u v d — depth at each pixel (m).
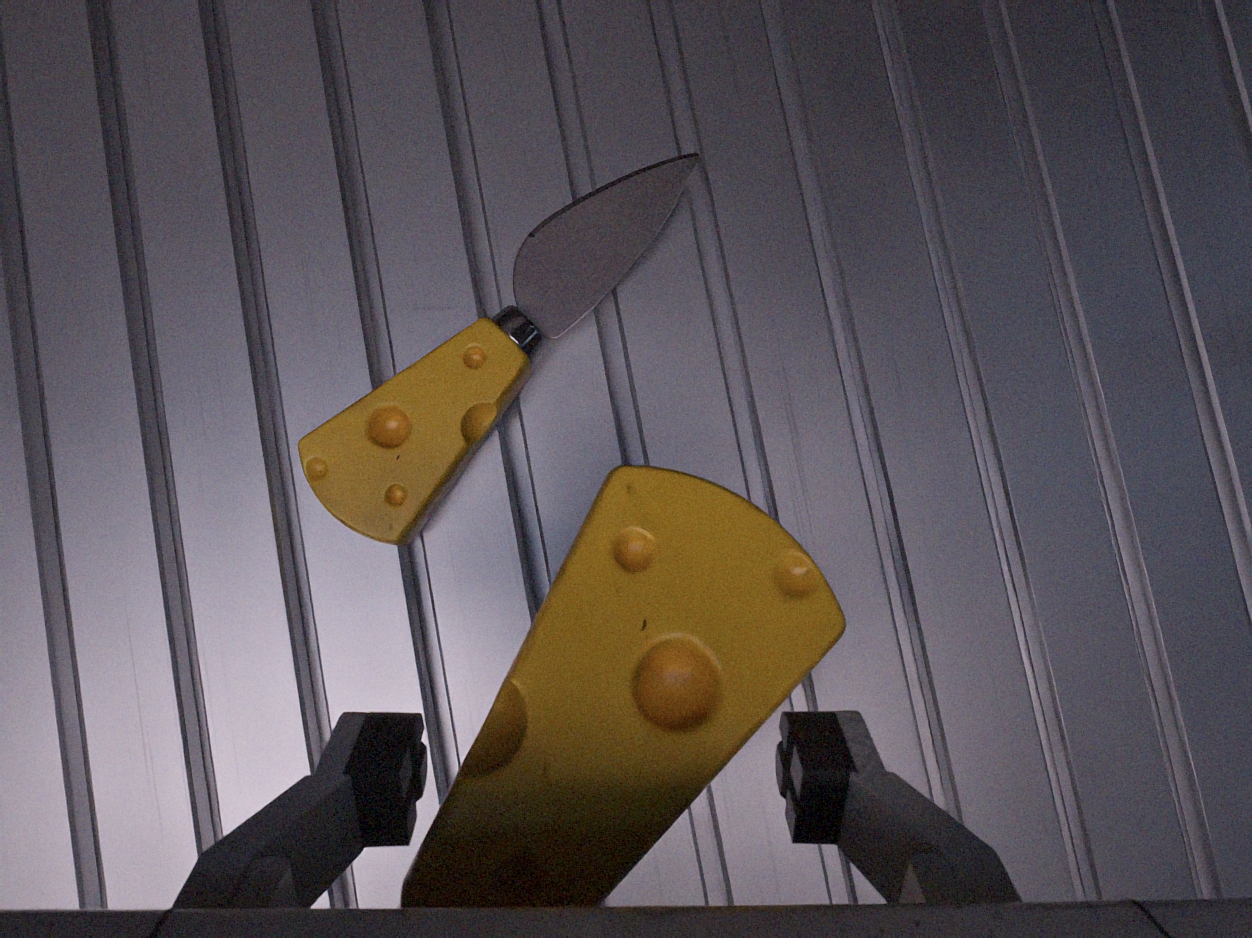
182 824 0.303
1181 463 0.321
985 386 0.323
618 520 0.151
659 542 0.150
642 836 0.133
